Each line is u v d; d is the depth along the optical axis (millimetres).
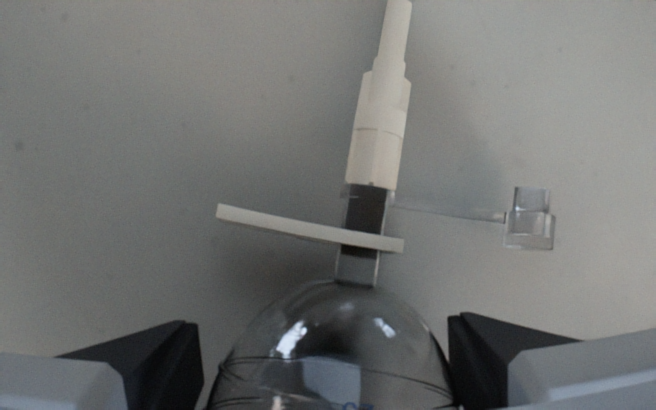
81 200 87
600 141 110
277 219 79
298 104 99
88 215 87
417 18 106
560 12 112
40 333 81
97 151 89
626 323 105
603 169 109
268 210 94
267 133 96
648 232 109
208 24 97
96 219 87
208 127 94
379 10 104
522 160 106
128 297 86
